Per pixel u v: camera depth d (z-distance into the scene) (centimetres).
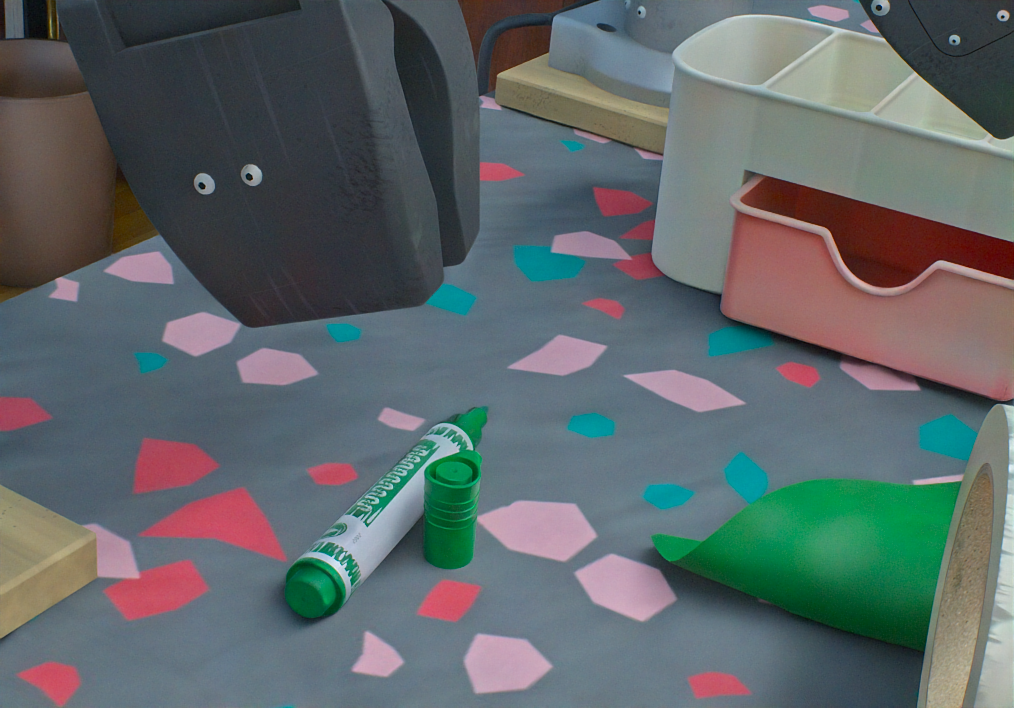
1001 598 36.5
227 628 47.9
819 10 109.7
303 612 48.1
